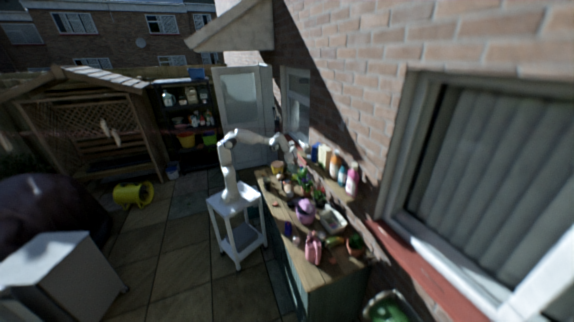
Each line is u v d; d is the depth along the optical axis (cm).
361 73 122.7
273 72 284.2
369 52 113.5
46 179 228.3
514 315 80.9
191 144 404.8
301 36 184.9
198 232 282.7
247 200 205.4
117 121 385.6
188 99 367.4
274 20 240.7
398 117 106.0
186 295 209.1
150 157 379.5
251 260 242.3
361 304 173.5
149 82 381.3
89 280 175.3
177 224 297.0
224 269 233.1
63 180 252.3
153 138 390.3
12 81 316.8
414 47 88.8
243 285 216.5
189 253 253.1
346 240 155.5
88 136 361.2
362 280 152.8
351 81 132.3
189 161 423.8
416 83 100.2
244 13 230.7
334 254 147.1
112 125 389.2
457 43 73.8
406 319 112.2
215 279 223.3
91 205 280.9
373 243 144.7
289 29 206.2
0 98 260.3
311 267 138.7
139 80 356.4
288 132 300.8
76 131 351.9
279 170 239.4
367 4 108.3
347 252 148.3
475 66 70.1
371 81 116.2
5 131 338.8
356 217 158.7
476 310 92.2
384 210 139.6
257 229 284.6
